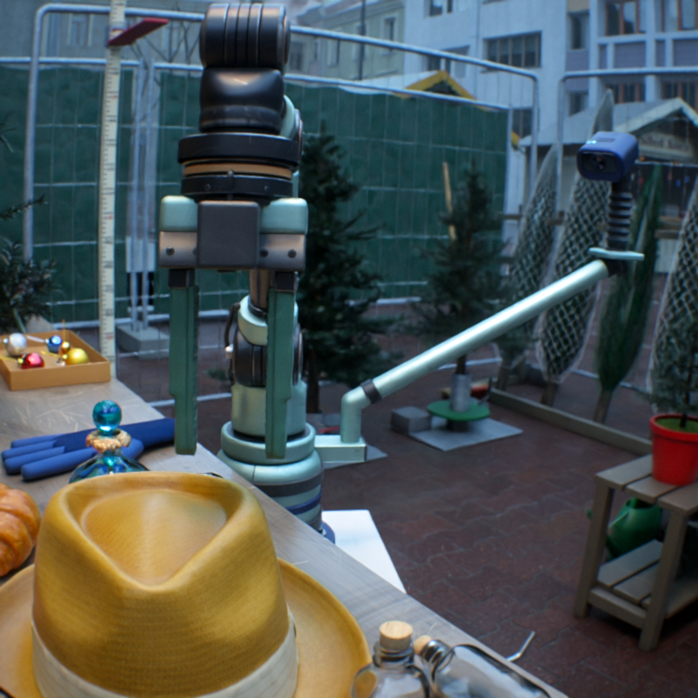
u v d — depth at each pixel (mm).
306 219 412
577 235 3834
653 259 3650
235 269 391
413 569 2287
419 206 6216
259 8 397
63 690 365
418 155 6128
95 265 4766
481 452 3374
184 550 410
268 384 429
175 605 351
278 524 670
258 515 430
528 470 3163
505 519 2668
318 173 3069
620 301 3632
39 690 388
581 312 3891
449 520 2655
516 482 3025
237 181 393
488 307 3306
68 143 4484
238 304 833
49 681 375
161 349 4864
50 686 375
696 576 1964
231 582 387
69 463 746
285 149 403
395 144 5987
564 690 1652
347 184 2912
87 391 1050
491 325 967
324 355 3073
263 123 403
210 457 826
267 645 397
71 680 359
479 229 3397
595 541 1937
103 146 2891
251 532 413
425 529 2577
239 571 396
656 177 3604
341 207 5805
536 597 2115
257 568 410
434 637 497
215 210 385
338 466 3131
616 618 1977
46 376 1052
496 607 2062
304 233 414
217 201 386
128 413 963
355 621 493
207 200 400
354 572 588
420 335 3593
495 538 2513
